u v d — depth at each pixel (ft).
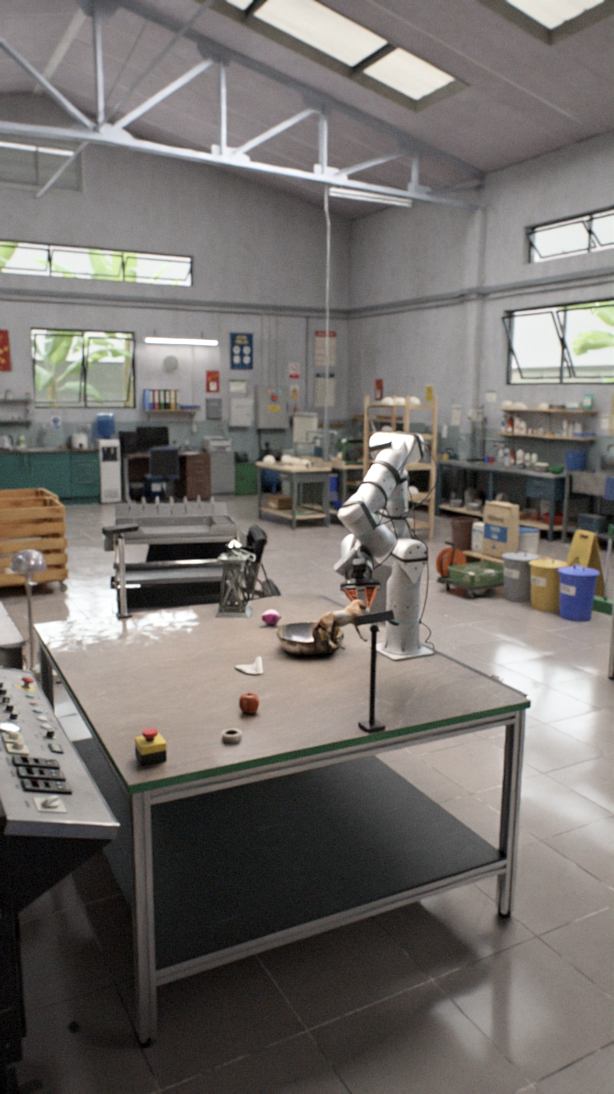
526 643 18.733
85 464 39.983
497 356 36.526
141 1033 7.062
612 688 15.910
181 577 14.696
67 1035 7.249
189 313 42.931
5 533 21.885
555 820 10.970
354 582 8.504
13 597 22.497
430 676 9.156
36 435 40.299
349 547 8.950
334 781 10.393
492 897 9.282
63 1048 7.105
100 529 33.601
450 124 32.318
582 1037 7.273
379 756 12.857
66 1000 7.668
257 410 45.322
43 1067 6.904
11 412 39.565
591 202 31.182
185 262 42.387
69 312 40.060
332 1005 7.628
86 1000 7.667
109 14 28.025
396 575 9.681
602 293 31.071
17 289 38.598
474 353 37.390
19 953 5.834
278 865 8.541
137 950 6.918
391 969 8.112
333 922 7.834
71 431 41.070
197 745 7.325
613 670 16.344
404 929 8.718
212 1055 7.043
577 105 28.885
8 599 22.278
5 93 36.878
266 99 33.432
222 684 8.853
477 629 19.814
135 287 41.374
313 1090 6.698
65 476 39.623
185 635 10.616
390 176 38.811
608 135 30.235
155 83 34.108
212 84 33.125
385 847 8.895
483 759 12.781
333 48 29.418
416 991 7.815
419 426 39.794
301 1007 7.600
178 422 43.651
